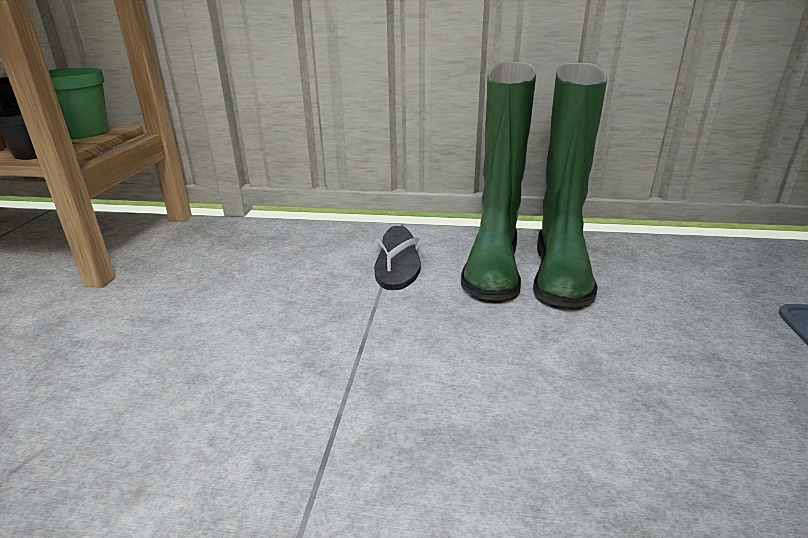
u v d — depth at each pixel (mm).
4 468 633
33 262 1110
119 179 1050
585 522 557
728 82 1031
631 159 1128
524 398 724
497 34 1057
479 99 1114
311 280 1023
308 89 1168
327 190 1254
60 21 1153
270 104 1178
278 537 548
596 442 653
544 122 1116
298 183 1262
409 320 896
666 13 989
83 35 1161
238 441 664
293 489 600
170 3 1103
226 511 576
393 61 1114
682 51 1017
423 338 850
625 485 597
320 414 704
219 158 1241
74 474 623
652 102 1068
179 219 1284
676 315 896
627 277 1013
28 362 812
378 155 1201
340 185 1253
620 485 597
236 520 566
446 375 769
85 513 577
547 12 1016
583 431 670
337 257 1108
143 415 708
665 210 1160
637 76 1048
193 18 1095
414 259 1063
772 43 989
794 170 1097
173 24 1123
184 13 1109
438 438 663
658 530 548
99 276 999
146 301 965
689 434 662
